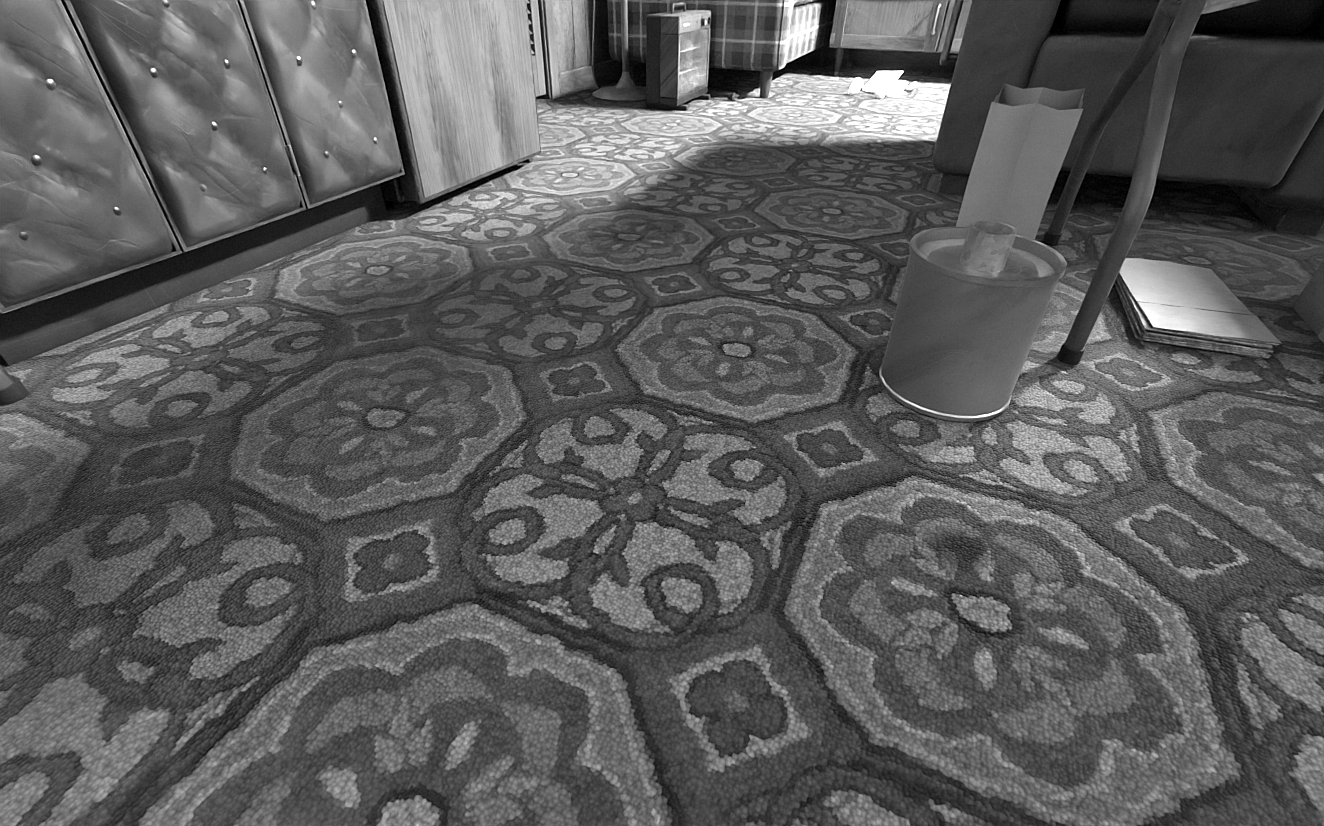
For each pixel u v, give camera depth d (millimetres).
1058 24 1377
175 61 881
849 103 2481
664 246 1243
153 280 1007
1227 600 561
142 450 729
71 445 737
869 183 1597
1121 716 474
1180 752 454
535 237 1282
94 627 538
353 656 515
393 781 437
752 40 2414
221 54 935
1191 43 1174
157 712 478
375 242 1260
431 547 610
